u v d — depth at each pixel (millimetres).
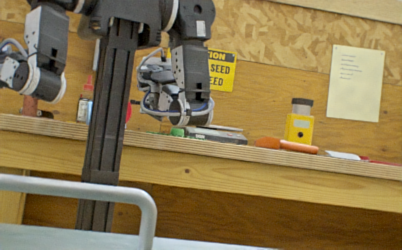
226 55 2374
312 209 2459
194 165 1677
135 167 1643
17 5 2214
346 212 2489
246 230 2401
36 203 2233
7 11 2207
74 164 1609
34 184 411
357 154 2498
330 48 2469
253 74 2403
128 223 2304
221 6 2373
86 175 1326
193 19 1376
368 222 2510
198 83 1412
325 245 2471
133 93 2304
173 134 1760
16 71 1198
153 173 1653
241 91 2393
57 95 1211
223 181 1694
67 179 2256
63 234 457
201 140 1661
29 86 1170
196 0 1384
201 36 1381
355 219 2498
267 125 2417
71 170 1607
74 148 1609
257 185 1715
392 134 2530
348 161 1750
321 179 1755
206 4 1395
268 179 1722
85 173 1334
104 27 1276
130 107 2028
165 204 2333
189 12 1373
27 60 1241
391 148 2529
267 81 2415
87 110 1876
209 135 2054
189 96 1366
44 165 1593
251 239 2406
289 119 2034
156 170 1655
